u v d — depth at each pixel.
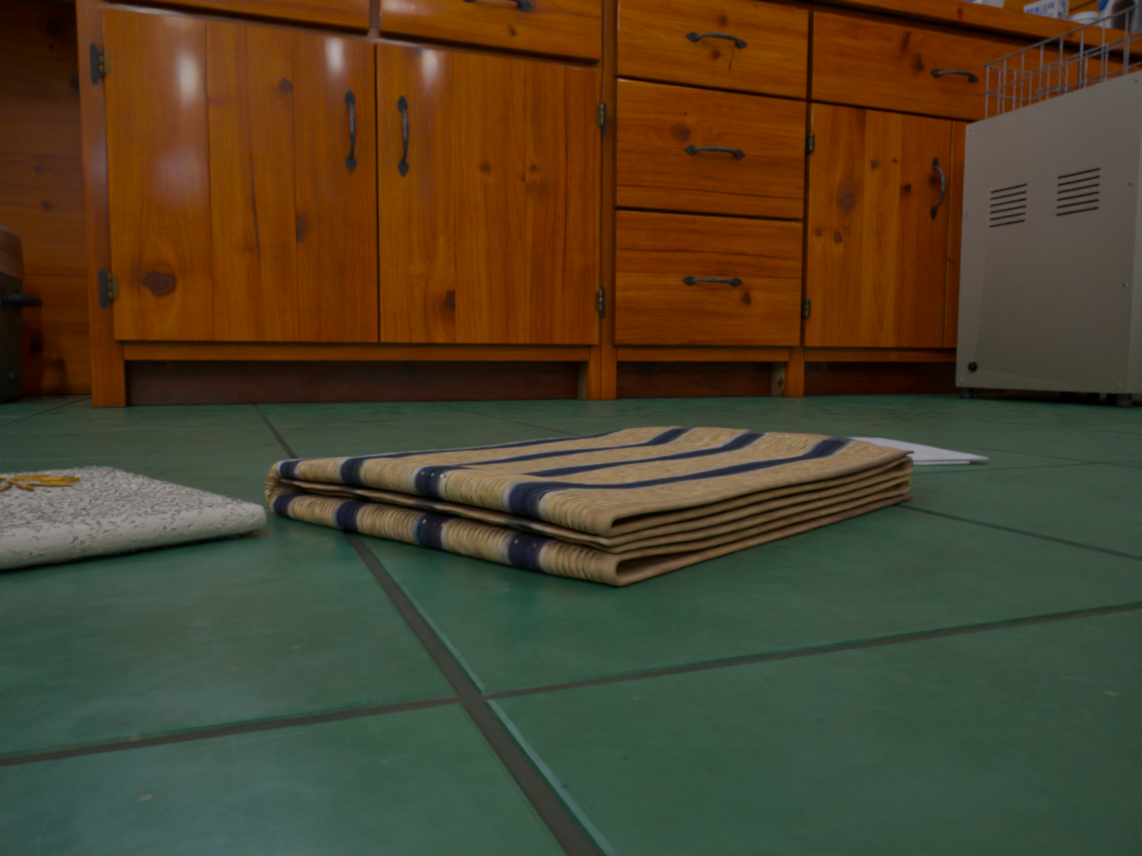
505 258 1.701
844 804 0.172
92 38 1.445
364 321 1.615
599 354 1.809
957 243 2.091
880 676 0.242
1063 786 0.180
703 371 1.983
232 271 1.529
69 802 0.172
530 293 1.724
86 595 0.320
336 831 0.161
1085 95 1.646
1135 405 1.679
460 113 1.648
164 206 1.483
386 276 1.623
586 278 1.764
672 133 1.806
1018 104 2.124
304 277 1.572
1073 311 1.682
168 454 0.785
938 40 2.025
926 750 0.196
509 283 1.708
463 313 1.680
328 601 0.314
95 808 0.169
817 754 0.194
